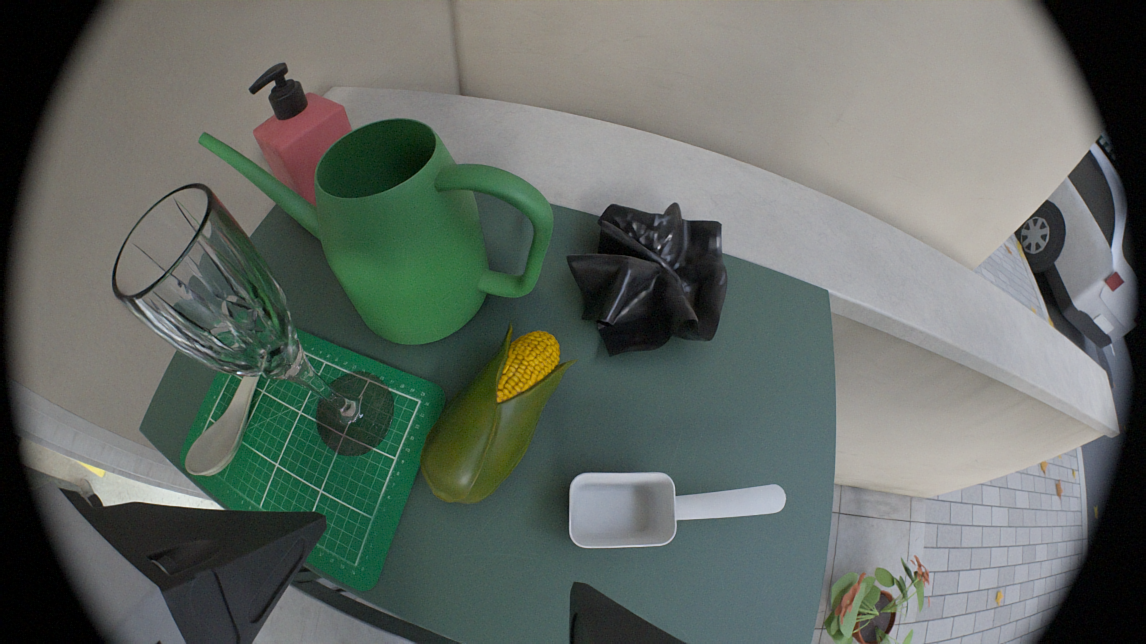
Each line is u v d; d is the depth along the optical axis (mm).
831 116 759
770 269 399
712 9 657
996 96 479
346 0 480
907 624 813
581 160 467
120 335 286
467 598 230
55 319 184
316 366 302
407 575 233
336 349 312
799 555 255
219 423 247
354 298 272
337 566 225
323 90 537
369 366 307
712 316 330
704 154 499
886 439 711
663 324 317
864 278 417
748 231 431
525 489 274
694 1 655
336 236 223
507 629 221
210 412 265
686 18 695
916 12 457
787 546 259
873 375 528
